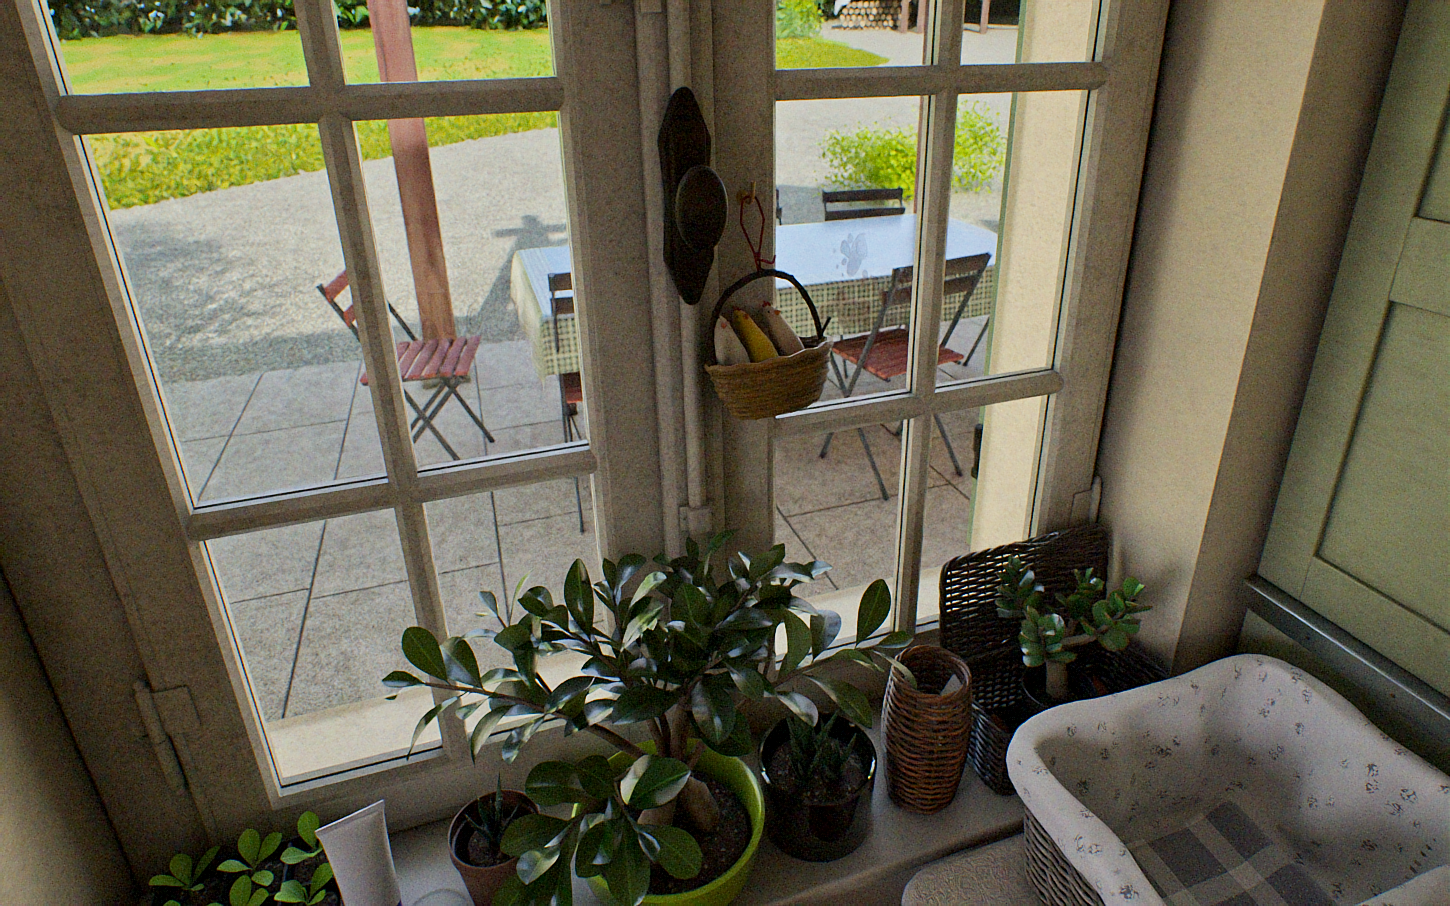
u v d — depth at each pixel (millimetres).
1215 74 762
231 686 719
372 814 699
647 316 720
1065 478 959
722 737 597
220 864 759
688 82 635
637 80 647
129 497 634
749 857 719
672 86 635
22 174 540
